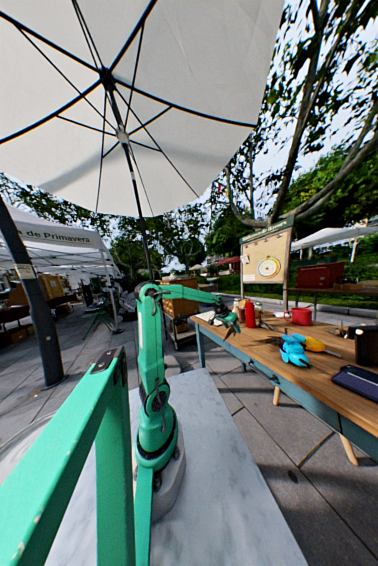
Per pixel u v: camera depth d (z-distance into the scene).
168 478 0.431
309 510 0.805
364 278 3.202
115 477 0.203
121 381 0.192
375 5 2.356
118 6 0.858
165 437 0.438
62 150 1.308
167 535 0.399
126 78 1.113
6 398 1.724
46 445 0.106
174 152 1.439
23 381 1.942
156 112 1.220
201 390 0.694
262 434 1.029
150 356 0.403
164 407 0.445
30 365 2.274
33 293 1.597
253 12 0.805
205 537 0.392
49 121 1.175
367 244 34.487
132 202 1.893
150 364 0.404
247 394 1.274
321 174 15.149
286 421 1.101
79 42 0.977
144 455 0.429
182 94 1.098
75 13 0.894
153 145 1.418
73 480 0.104
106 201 1.806
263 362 0.606
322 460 0.946
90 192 1.663
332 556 0.729
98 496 0.201
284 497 0.828
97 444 0.193
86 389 0.142
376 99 6.103
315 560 0.720
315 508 0.811
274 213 5.258
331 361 0.594
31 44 0.935
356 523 0.794
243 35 0.856
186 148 1.388
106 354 0.191
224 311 0.621
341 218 16.180
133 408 0.660
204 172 1.567
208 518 0.409
